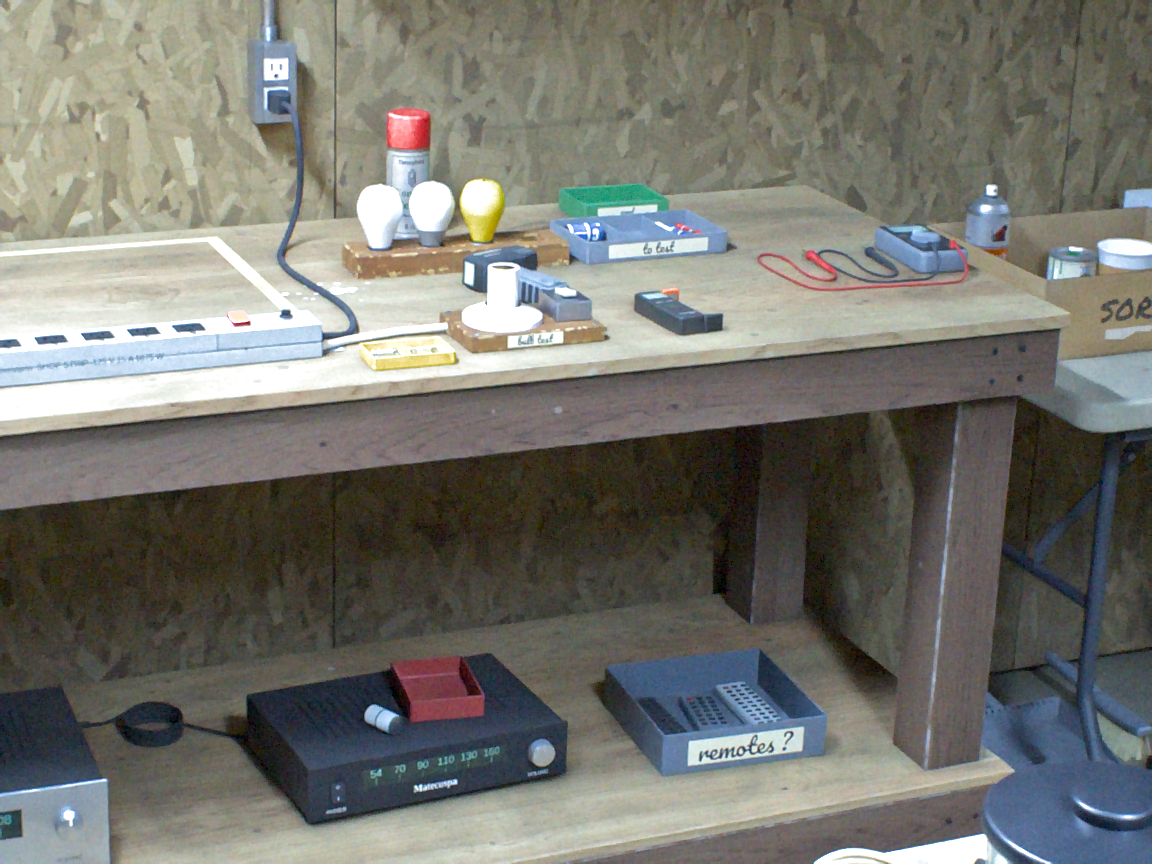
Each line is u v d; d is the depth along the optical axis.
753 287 3.182
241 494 3.537
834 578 4.008
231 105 3.346
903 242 3.309
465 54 3.458
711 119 3.647
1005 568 4.144
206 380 2.749
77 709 3.420
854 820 3.263
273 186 3.407
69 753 3.024
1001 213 3.626
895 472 3.989
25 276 3.112
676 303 3.016
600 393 2.899
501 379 2.827
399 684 3.281
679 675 3.518
